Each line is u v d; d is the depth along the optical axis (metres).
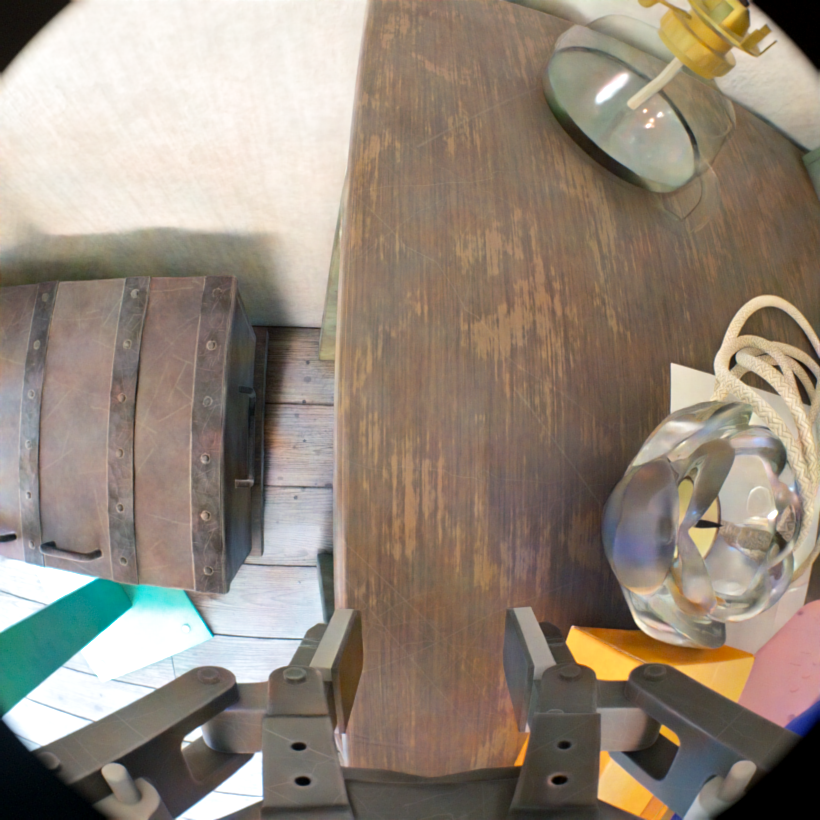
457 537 0.165
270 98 0.355
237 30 0.261
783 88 0.243
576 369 0.184
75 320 0.527
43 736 0.755
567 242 0.192
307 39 0.284
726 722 0.053
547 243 0.190
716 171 0.231
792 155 0.276
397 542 0.161
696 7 0.106
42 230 0.510
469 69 0.198
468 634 0.161
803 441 0.127
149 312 0.554
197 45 0.267
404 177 0.180
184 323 0.563
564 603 0.170
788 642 0.178
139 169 0.431
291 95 0.354
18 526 0.467
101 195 0.465
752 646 0.192
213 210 0.553
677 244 0.209
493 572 0.166
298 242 0.671
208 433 0.549
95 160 0.390
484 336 0.178
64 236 0.545
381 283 0.172
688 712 0.061
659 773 0.062
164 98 0.324
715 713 0.057
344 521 0.158
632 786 0.109
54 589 0.870
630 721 0.073
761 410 0.138
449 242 0.180
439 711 0.154
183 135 0.388
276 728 0.062
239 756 0.076
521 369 0.179
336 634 0.111
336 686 0.094
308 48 0.295
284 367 1.096
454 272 0.179
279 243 0.670
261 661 0.983
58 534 0.484
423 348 0.172
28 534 0.467
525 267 0.186
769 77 0.238
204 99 0.339
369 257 0.172
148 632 0.919
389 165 0.180
